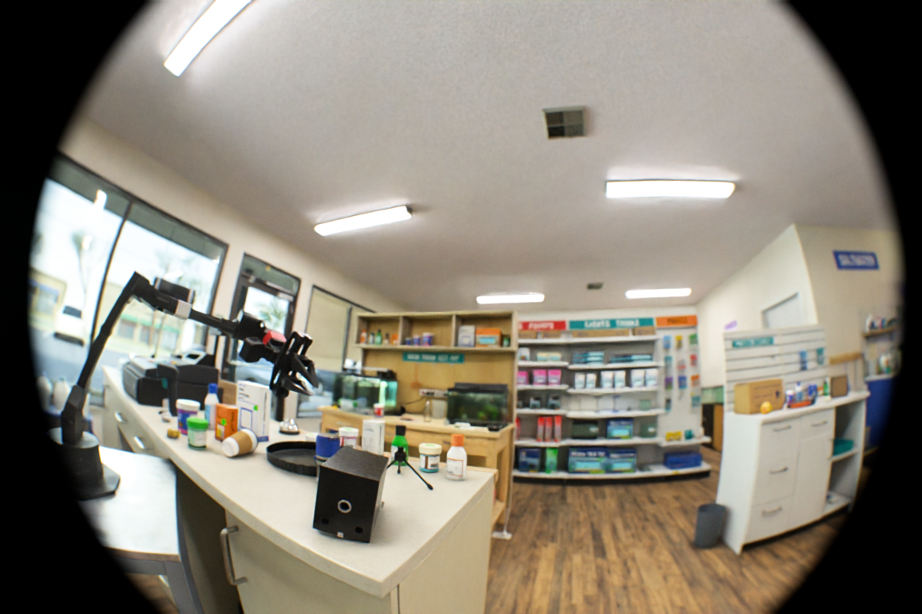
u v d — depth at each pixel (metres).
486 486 0.700
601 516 2.013
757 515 0.957
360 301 5.035
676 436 2.766
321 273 4.147
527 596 1.068
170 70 0.914
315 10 0.933
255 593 0.315
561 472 3.048
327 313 4.306
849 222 1.648
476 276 4.612
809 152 1.204
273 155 1.991
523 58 1.279
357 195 2.626
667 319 3.345
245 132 1.689
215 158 1.890
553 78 1.384
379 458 0.487
